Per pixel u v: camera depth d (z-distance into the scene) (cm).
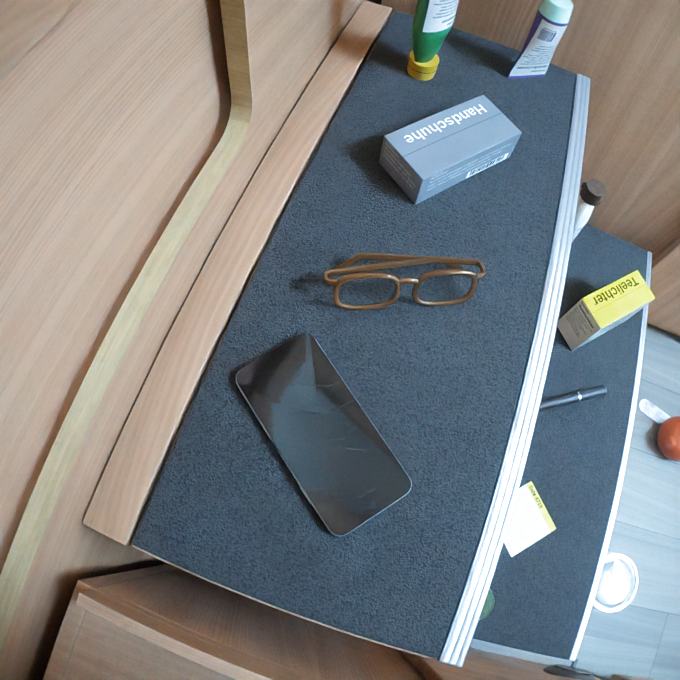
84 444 34.1
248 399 40.3
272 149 50.3
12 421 29.7
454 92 55.2
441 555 37.8
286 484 39.1
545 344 44.6
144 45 28.9
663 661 79.8
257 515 38.1
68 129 25.7
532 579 62.7
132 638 33.0
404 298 45.4
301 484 38.3
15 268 25.7
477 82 56.2
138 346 38.2
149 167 36.3
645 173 71.6
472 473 40.3
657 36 51.1
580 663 79.9
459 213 49.0
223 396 41.2
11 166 22.4
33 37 16.5
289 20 41.5
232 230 46.7
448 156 46.5
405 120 53.0
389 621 35.8
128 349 36.7
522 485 67.3
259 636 41.5
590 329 68.7
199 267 45.0
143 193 37.0
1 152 21.3
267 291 44.7
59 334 32.5
